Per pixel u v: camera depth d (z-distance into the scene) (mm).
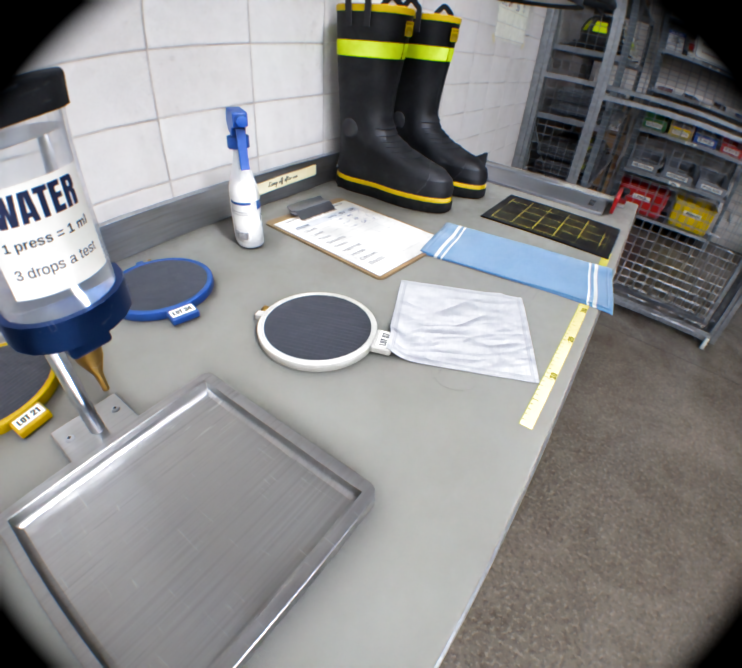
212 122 716
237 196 656
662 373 1932
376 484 376
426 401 462
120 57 530
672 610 1062
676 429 1642
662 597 1096
